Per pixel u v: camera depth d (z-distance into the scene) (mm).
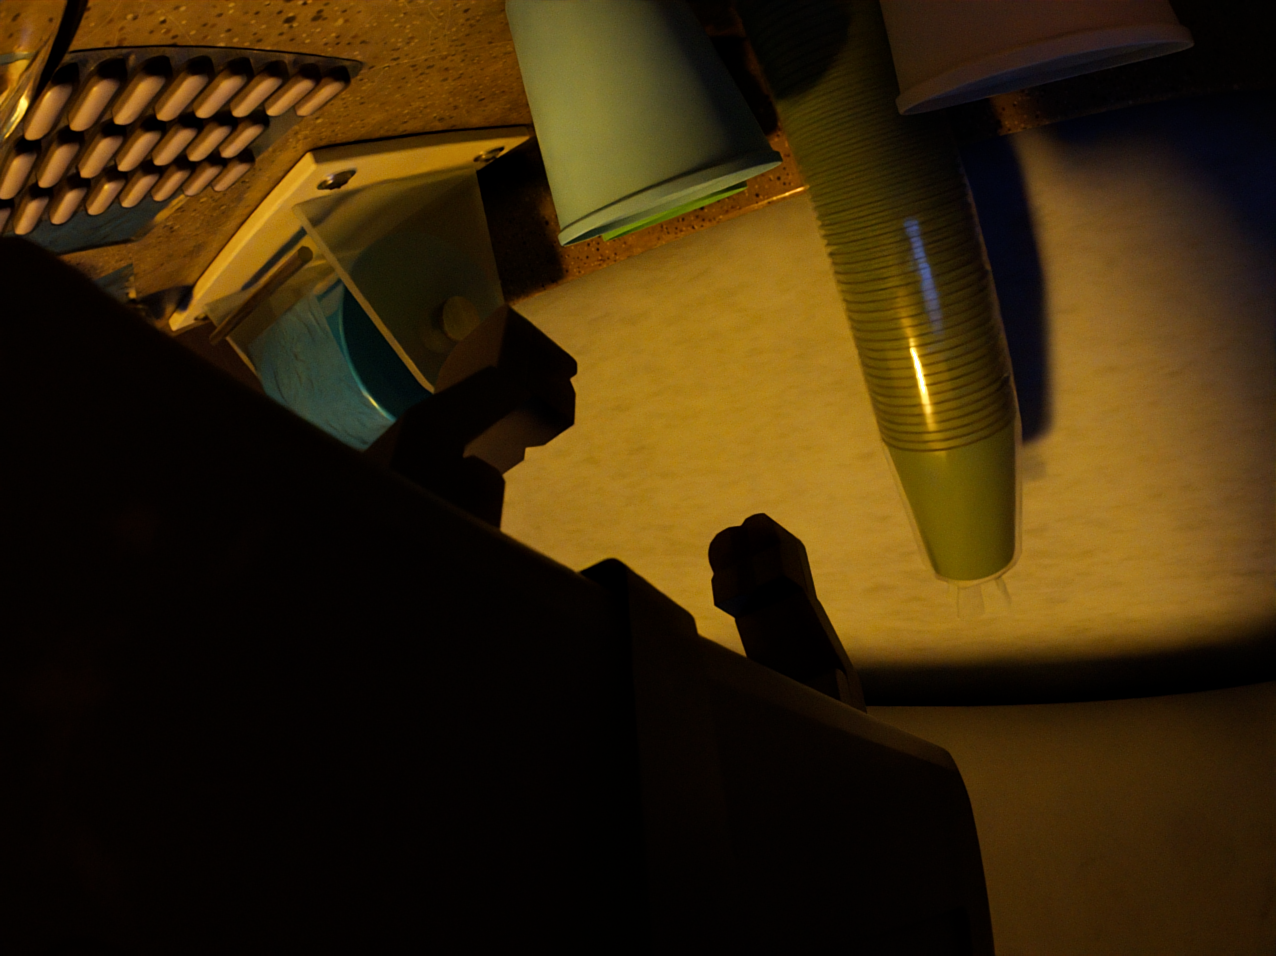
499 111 262
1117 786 302
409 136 239
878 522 402
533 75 153
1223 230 223
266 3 99
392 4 128
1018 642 392
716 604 131
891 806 91
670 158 146
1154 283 256
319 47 131
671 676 60
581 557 555
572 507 529
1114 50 108
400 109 205
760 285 364
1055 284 284
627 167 148
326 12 116
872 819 84
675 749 53
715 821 50
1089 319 282
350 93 170
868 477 391
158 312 287
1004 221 282
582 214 160
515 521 574
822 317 355
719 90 149
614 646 58
